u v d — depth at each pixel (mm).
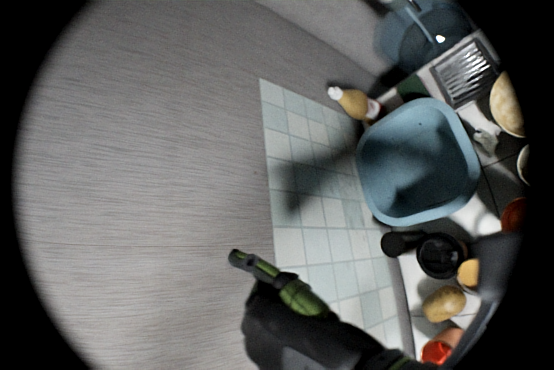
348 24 796
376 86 1003
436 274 398
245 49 565
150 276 285
